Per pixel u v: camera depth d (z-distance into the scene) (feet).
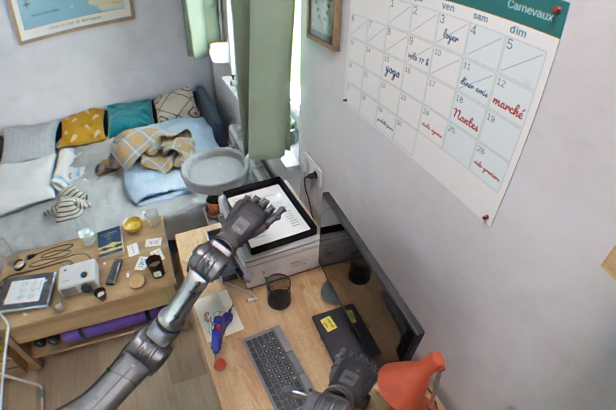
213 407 5.143
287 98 3.941
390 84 2.728
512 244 2.008
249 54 3.531
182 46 9.312
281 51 3.526
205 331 3.606
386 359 2.755
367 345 3.092
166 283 5.307
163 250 5.836
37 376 5.141
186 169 5.299
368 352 3.112
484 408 2.526
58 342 5.284
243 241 2.966
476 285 2.391
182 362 5.715
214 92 10.585
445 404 3.065
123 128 8.705
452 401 2.945
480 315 2.408
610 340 1.450
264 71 3.651
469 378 2.655
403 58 2.488
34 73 7.830
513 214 1.953
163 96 9.498
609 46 1.173
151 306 5.546
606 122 1.294
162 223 6.347
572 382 1.703
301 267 4.196
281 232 4.056
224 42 7.414
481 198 2.158
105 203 6.680
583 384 1.628
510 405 2.236
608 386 1.470
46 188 6.605
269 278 3.842
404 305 2.410
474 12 1.781
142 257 5.687
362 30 2.851
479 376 2.530
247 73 3.839
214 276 2.653
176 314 2.765
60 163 7.329
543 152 1.661
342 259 3.233
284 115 4.049
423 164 2.626
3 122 8.095
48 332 4.906
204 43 7.503
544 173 1.686
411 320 2.314
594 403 1.558
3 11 6.544
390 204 3.223
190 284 2.708
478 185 2.156
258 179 6.552
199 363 5.726
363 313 3.026
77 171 7.549
